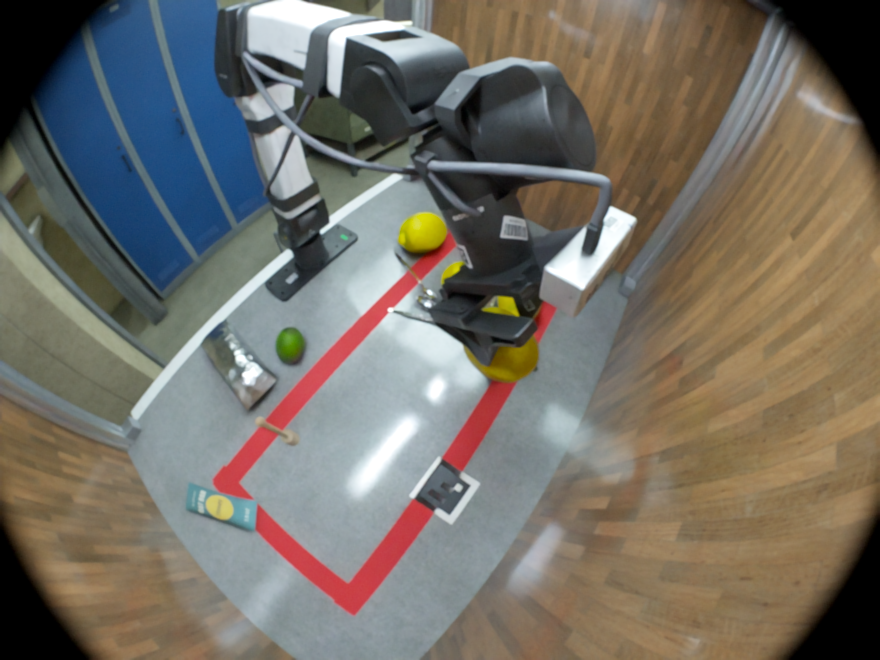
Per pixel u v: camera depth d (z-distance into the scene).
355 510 0.359
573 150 0.129
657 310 0.366
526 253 0.213
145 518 0.261
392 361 0.468
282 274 0.526
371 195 0.669
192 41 0.699
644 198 0.448
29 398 0.143
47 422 0.173
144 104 0.734
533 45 0.349
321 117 1.796
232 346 0.405
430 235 0.528
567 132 0.125
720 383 0.160
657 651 0.066
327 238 0.575
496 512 0.369
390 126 0.162
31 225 0.558
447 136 0.167
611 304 0.554
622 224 0.168
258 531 0.327
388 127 0.164
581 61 0.330
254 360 0.408
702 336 0.216
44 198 0.455
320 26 0.131
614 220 0.171
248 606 0.267
